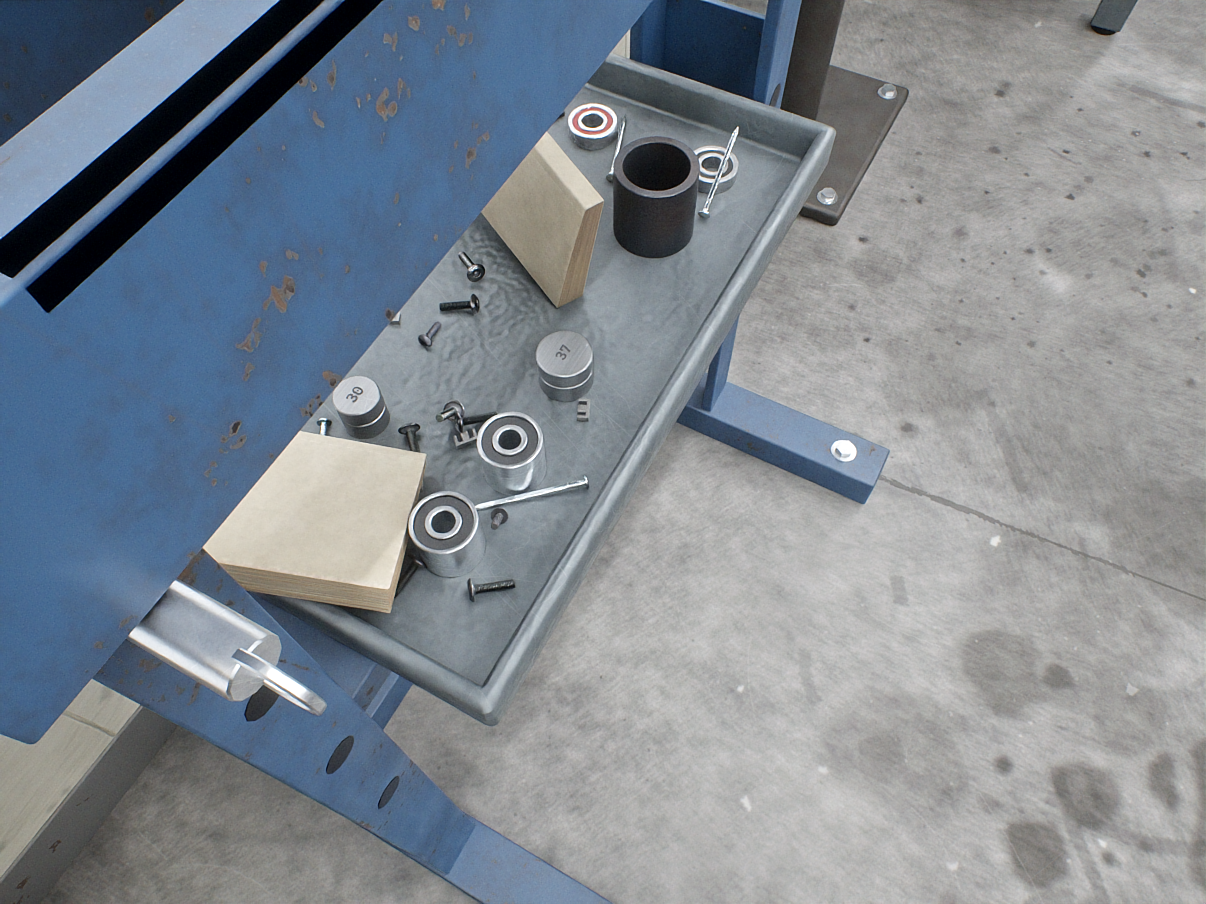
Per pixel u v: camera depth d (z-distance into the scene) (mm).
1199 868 904
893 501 1111
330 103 240
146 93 209
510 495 556
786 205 633
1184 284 1273
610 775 953
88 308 198
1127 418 1165
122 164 198
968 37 1552
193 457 249
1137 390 1186
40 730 242
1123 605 1040
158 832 935
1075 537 1083
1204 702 984
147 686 303
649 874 906
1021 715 979
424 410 589
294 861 918
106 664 279
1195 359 1209
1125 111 1451
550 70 342
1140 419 1164
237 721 368
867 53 1537
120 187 194
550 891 855
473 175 322
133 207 198
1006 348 1224
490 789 948
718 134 715
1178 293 1266
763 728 975
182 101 208
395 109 266
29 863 862
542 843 922
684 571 1068
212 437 253
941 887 897
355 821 554
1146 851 912
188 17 223
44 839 867
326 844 925
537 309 630
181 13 224
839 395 1190
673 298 633
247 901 901
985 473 1128
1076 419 1166
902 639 1023
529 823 931
